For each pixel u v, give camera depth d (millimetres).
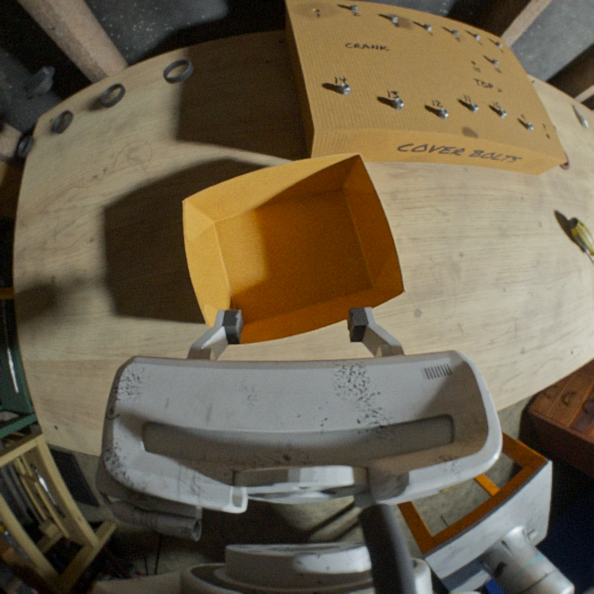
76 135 292
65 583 365
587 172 323
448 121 230
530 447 1142
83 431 290
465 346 308
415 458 92
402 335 305
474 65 233
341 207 303
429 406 112
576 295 317
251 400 116
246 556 60
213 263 278
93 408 292
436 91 230
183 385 119
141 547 1057
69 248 292
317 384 123
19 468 707
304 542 1094
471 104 224
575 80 298
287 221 301
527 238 313
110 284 295
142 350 296
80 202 293
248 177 242
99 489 81
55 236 291
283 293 300
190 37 349
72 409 290
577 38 169
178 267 298
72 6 126
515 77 236
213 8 287
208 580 68
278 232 300
